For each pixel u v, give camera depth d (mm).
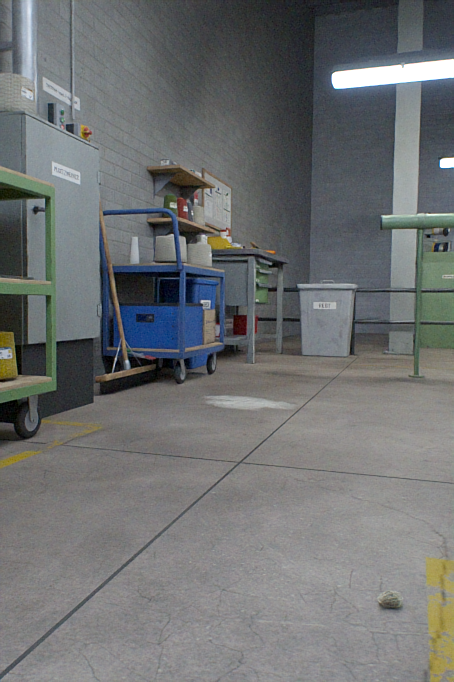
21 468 1621
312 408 2609
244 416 2405
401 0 5423
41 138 2208
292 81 8141
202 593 935
